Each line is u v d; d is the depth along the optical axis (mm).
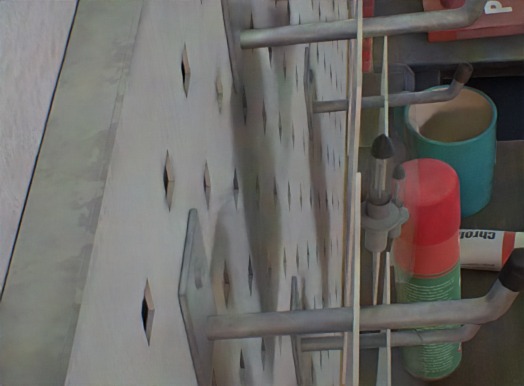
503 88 1549
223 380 370
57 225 236
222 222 379
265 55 501
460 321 323
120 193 253
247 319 331
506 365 1129
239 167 418
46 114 258
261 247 466
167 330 294
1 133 230
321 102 682
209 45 368
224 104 392
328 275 775
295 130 608
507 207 1260
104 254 239
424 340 563
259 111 476
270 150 505
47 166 247
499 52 1440
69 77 265
